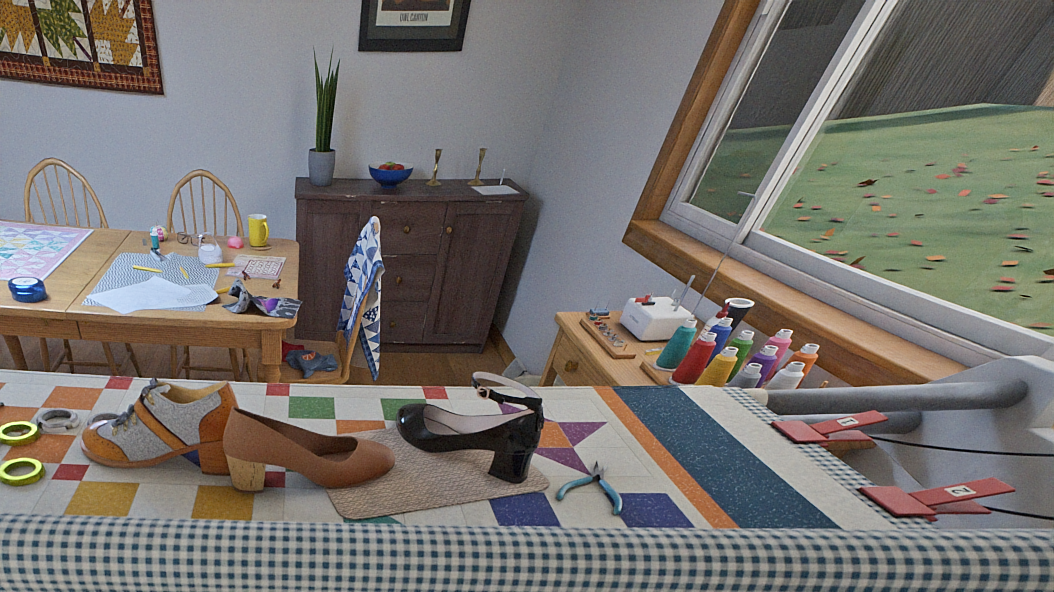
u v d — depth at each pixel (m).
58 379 0.970
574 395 0.972
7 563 0.476
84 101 3.161
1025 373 1.004
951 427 1.085
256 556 0.476
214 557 0.476
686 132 2.087
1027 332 1.224
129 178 3.368
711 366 1.382
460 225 3.134
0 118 3.225
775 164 1.765
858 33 1.591
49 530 0.480
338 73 3.065
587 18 2.838
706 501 0.750
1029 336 1.215
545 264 3.057
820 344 1.486
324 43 2.996
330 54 3.021
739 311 1.613
